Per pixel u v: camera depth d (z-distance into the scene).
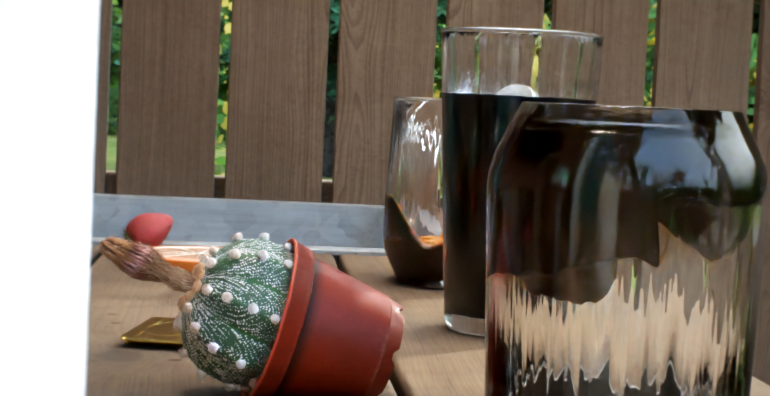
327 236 1.478
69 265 0.154
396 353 0.656
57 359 0.152
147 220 0.986
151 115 1.600
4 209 0.141
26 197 0.144
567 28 1.629
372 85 1.616
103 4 1.589
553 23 1.629
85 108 0.157
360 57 1.613
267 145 1.611
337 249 1.053
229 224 1.470
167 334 0.648
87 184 0.159
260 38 1.604
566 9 1.627
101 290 0.811
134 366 0.597
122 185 1.601
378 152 1.620
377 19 1.612
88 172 0.159
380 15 1.612
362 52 1.613
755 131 1.655
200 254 0.935
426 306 0.808
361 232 1.479
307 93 1.611
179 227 1.466
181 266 0.902
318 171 1.617
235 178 1.610
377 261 1.017
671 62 1.639
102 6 1.589
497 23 1.623
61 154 0.150
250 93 1.606
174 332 0.652
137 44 1.594
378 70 1.615
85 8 0.155
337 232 1.479
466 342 0.694
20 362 0.145
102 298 0.781
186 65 1.600
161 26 1.595
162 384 0.563
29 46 0.143
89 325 0.693
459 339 0.702
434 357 0.650
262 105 1.608
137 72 1.596
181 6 1.596
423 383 0.590
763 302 1.662
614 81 1.636
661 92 1.640
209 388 0.560
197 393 0.550
